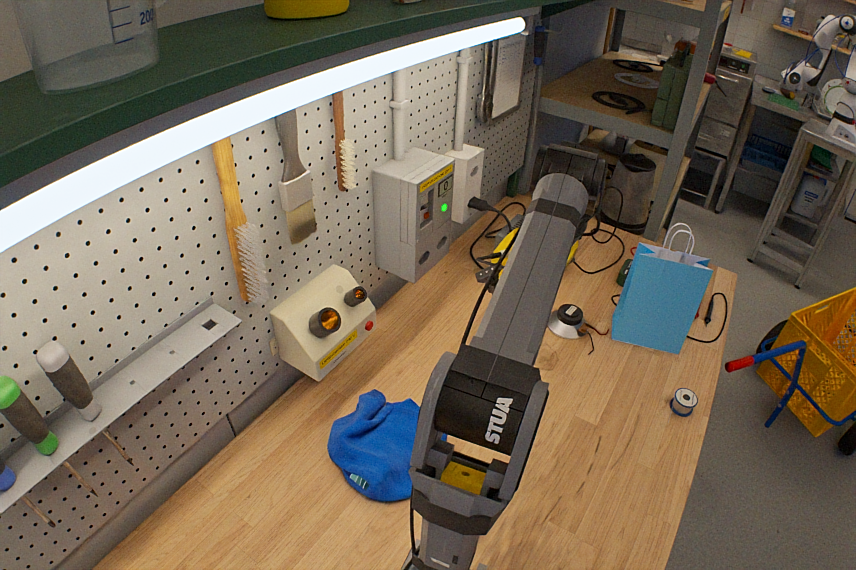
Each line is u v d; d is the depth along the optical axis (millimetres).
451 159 864
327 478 766
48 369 405
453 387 354
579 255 1271
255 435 819
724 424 1938
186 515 692
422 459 370
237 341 698
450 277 1178
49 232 404
